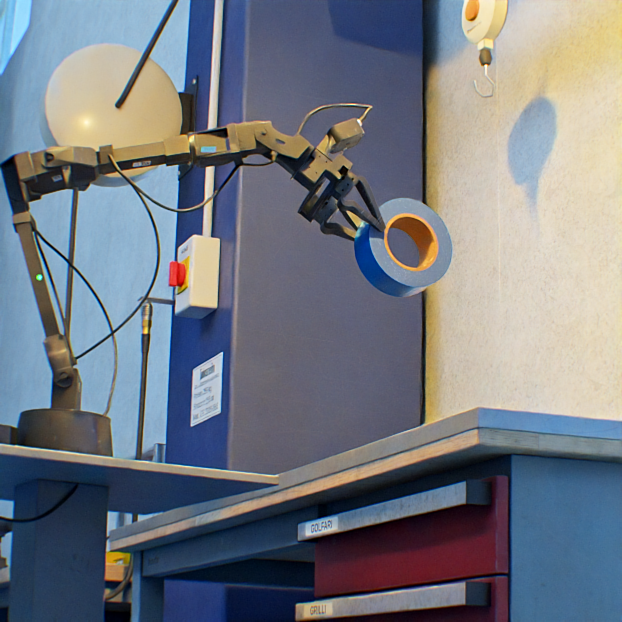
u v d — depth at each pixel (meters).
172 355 3.527
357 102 3.418
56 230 7.367
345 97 3.408
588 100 2.919
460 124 3.422
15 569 1.926
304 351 3.212
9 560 7.508
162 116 3.555
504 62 3.262
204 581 2.826
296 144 2.101
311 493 1.946
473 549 1.614
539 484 1.607
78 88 3.482
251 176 3.261
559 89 3.028
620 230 2.758
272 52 3.358
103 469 1.797
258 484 1.885
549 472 1.615
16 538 1.939
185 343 3.444
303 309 3.235
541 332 2.974
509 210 3.159
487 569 1.580
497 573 1.573
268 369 3.167
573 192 2.929
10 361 8.075
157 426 5.321
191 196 3.551
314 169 2.114
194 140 2.094
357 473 1.821
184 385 3.411
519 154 3.149
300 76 3.373
